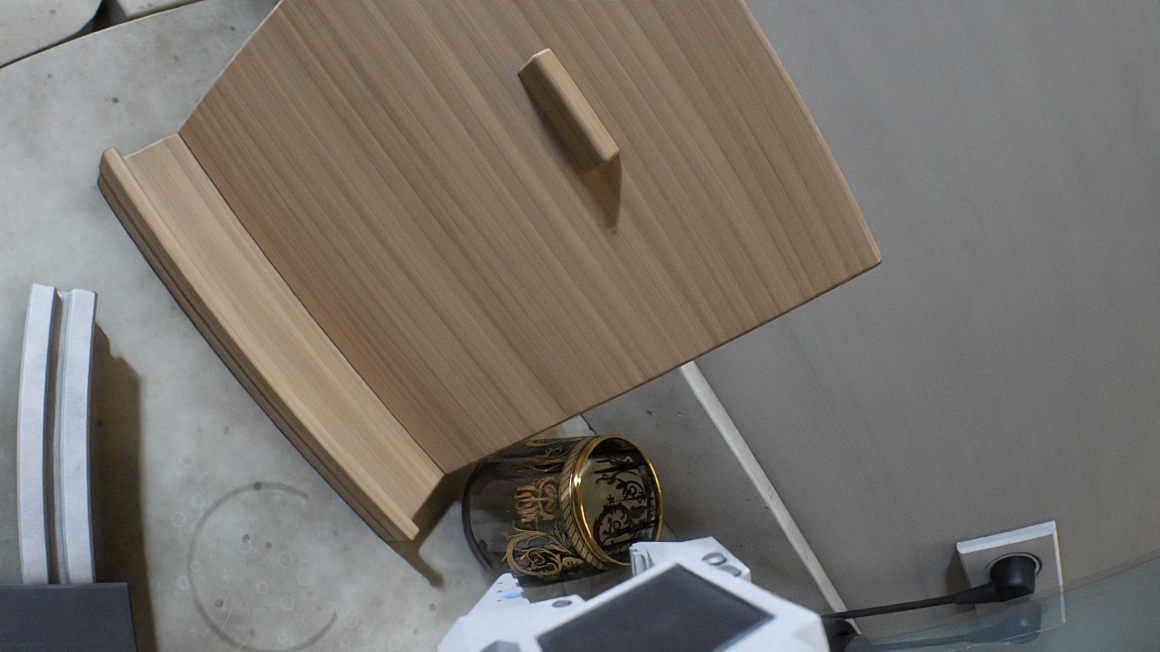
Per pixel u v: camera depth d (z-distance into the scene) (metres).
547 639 0.077
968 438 0.341
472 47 0.215
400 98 0.229
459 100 0.225
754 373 0.385
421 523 0.313
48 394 0.173
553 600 0.122
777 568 0.456
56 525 0.161
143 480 0.212
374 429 0.296
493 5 0.206
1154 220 0.219
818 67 0.265
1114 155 0.216
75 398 0.178
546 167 0.232
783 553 0.442
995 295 0.286
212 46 0.297
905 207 0.285
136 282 0.234
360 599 0.270
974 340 0.305
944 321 0.308
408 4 0.210
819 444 0.395
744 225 0.227
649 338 0.257
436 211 0.249
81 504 0.168
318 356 0.285
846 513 0.421
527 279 0.255
